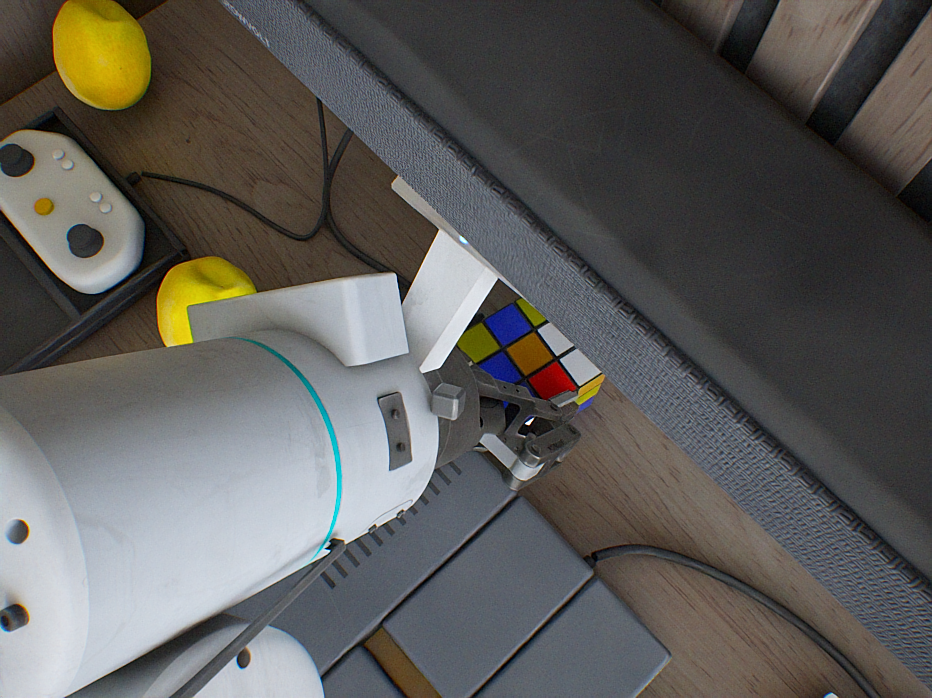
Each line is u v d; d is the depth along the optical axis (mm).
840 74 277
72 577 223
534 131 270
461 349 501
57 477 226
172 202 655
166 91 692
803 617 555
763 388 242
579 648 486
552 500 579
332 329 342
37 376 257
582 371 536
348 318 337
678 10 304
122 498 238
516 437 494
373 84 287
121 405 256
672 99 276
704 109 274
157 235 630
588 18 287
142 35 638
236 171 667
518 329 545
